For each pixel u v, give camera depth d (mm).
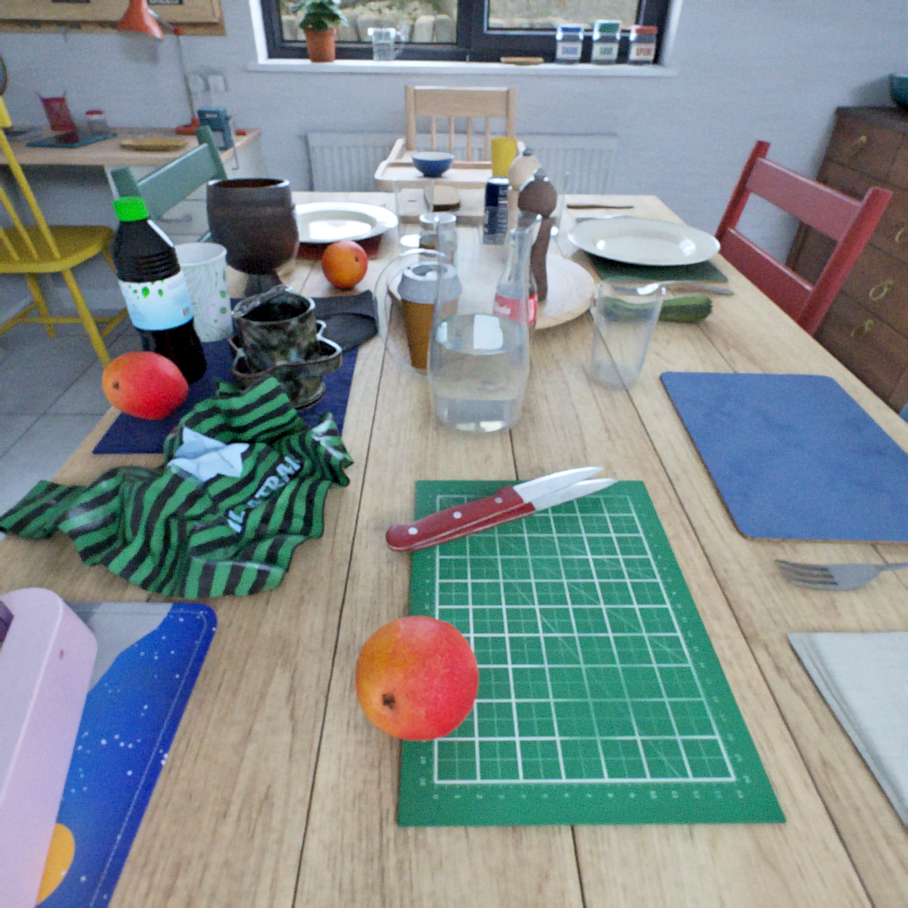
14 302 2483
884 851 324
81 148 1908
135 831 325
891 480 572
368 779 350
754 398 689
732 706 387
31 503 527
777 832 330
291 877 310
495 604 450
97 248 2041
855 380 736
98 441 614
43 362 2287
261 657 414
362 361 758
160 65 2142
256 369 622
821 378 728
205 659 412
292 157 2333
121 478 529
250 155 2165
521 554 492
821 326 2341
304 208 1225
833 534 512
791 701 393
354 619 441
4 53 2114
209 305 753
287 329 594
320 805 338
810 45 2133
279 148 2313
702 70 2175
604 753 362
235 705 386
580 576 474
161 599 453
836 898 306
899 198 1943
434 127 1945
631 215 1305
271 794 343
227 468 515
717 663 412
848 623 444
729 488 559
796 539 508
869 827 333
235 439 565
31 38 2088
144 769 351
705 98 2229
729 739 370
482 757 359
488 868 315
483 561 485
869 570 472
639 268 1027
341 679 402
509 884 309
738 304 920
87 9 1978
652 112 2255
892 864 319
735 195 1218
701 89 2211
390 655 335
